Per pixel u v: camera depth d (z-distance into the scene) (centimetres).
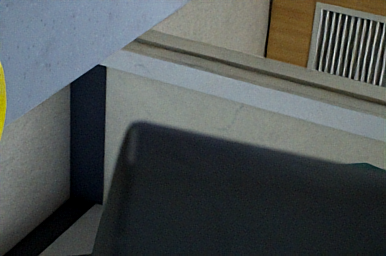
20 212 219.6
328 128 198.0
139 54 210.6
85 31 38.7
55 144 226.3
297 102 197.1
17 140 209.5
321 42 349.2
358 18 336.7
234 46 326.4
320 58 350.5
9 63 34.1
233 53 213.9
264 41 356.4
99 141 228.1
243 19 327.3
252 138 208.0
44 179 226.0
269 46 358.0
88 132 228.5
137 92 217.2
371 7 332.3
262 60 211.4
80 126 228.9
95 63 40.3
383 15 331.5
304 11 344.9
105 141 228.2
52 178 229.6
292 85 200.5
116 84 219.0
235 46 327.3
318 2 340.5
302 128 200.9
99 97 222.2
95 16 39.1
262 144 207.4
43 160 223.0
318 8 341.5
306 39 349.5
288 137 203.5
